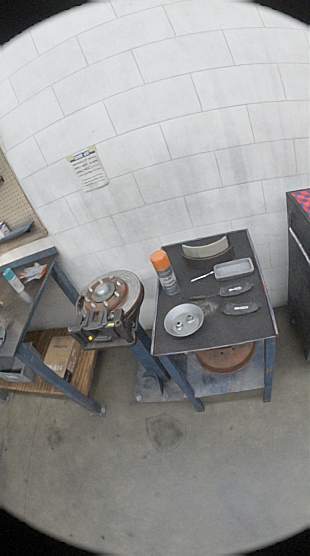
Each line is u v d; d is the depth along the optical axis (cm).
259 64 78.9
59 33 65.7
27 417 171.6
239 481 106.5
